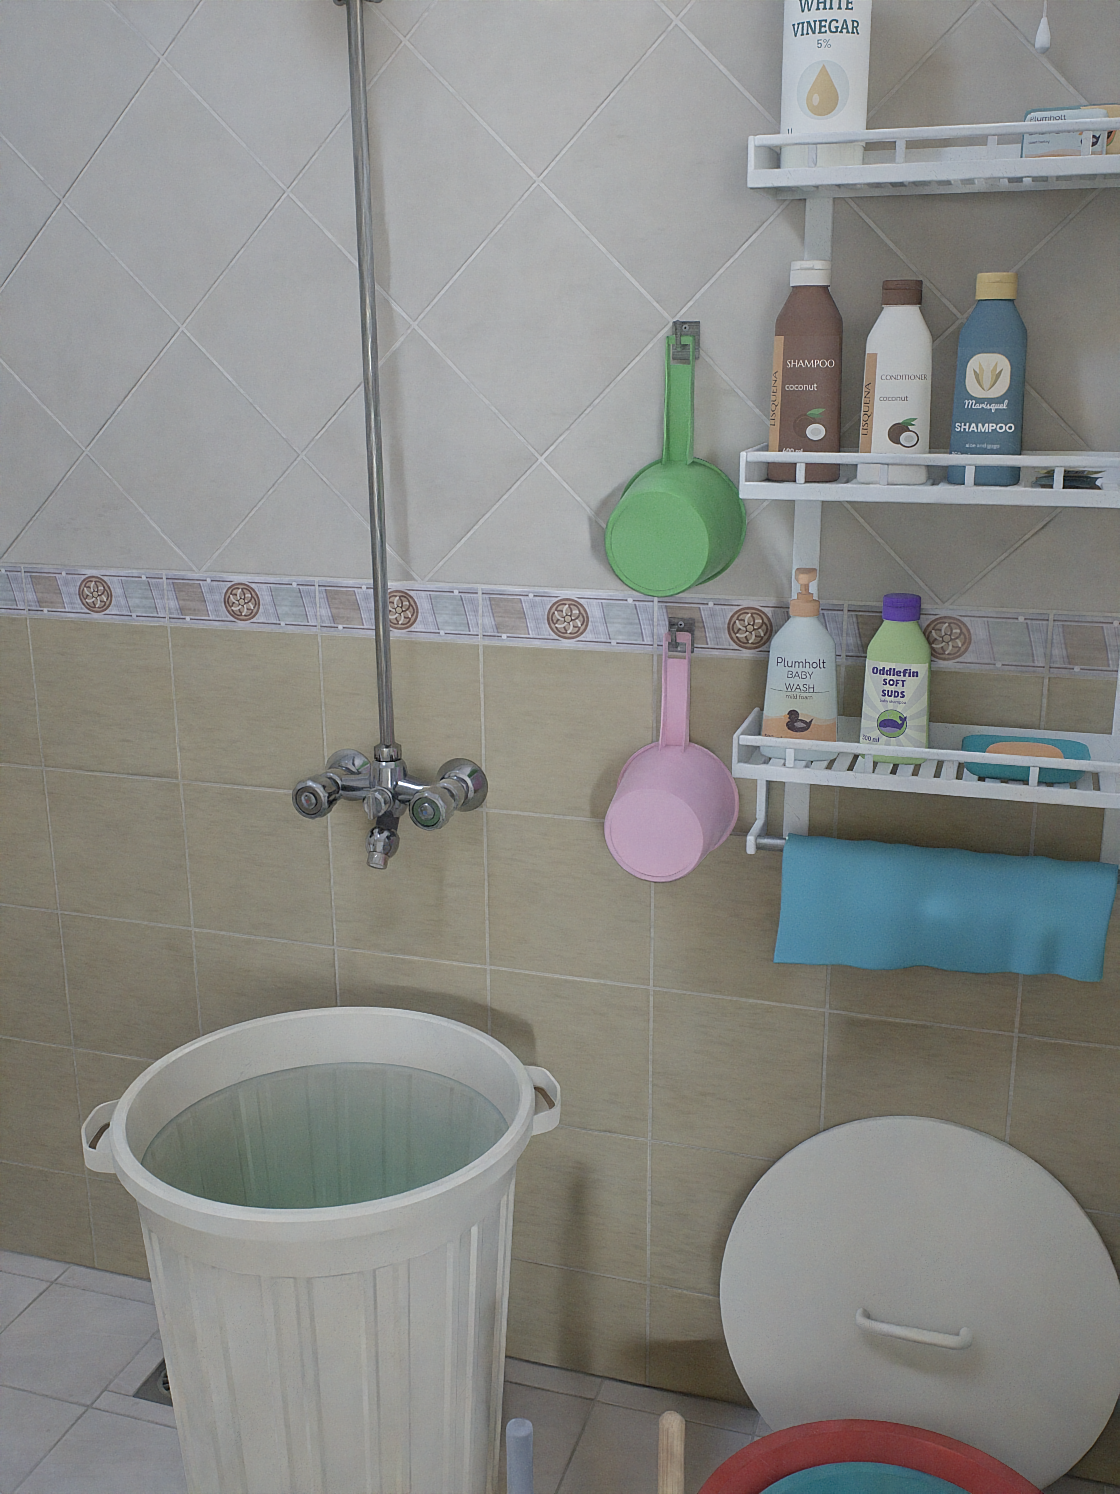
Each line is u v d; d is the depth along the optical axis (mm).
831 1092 1738
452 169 1594
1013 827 1591
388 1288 1437
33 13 1697
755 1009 1741
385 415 1691
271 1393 1460
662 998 1775
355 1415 1473
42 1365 1979
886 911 1572
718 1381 1893
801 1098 1753
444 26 1557
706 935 1736
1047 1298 1644
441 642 1744
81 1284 2149
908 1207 1684
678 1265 1867
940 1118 1704
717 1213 1829
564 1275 1925
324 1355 1442
